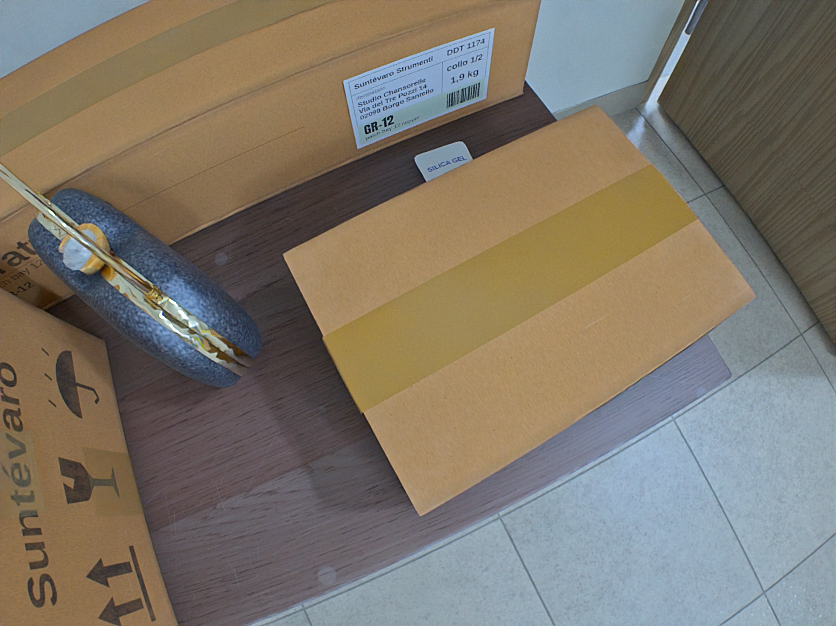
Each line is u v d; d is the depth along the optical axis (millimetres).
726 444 724
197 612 302
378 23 325
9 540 193
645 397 345
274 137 356
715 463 715
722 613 633
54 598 204
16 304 271
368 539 319
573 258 275
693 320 261
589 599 656
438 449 242
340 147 402
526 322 264
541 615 652
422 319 266
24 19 339
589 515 699
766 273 825
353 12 331
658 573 663
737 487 699
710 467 713
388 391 253
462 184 296
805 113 638
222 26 332
